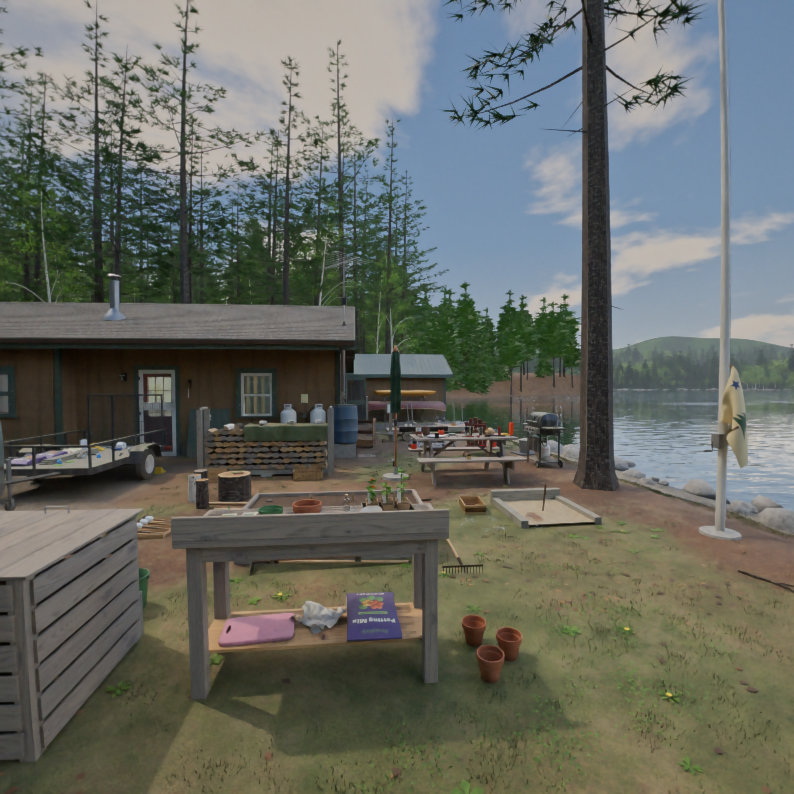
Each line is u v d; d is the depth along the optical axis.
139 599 2.593
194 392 9.642
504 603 3.049
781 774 1.617
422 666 2.266
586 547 4.112
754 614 2.816
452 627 2.743
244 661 2.385
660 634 2.595
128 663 2.344
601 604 2.975
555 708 2.010
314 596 3.157
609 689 2.147
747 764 1.672
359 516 2.099
